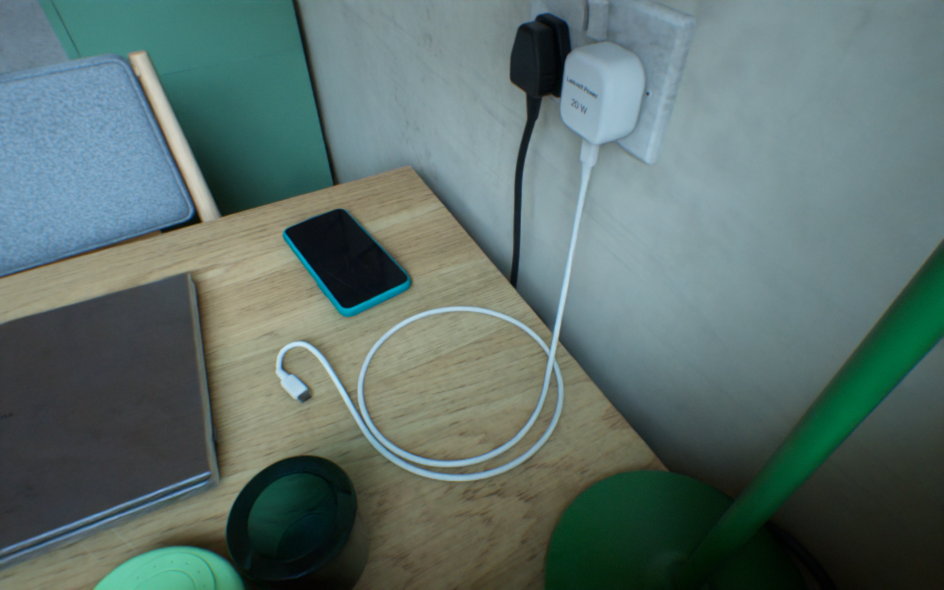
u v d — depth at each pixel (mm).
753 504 205
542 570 318
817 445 169
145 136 717
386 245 542
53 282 509
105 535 337
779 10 233
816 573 280
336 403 406
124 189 735
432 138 664
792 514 328
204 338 455
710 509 325
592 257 431
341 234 540
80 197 714
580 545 311
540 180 464
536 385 415
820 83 228
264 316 473
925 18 189
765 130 258
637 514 322
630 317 412
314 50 1100
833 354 266
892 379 143
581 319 481
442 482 359
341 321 467
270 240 551
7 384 398
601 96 299
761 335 303
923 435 239
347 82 947
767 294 289
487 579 315
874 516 276
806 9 223
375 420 394
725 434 358
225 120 1113
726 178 288
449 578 316
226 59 1043
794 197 256
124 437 364
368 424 388
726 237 302
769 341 299
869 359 144
